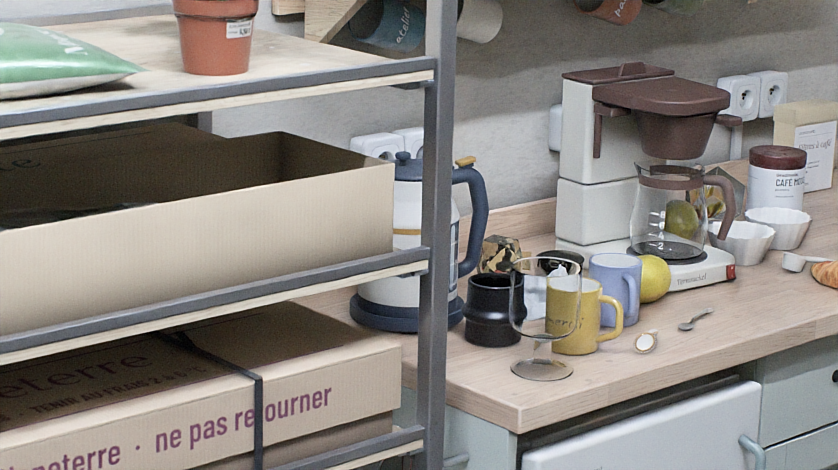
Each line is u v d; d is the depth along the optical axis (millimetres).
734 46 3553
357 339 2375
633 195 3095
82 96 2052
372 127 2989
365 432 2360
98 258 2036
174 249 2101
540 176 3274
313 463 2278
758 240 3077
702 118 2913
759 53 3608
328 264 2259
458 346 2669
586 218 3042
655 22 3387
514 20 3148
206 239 2128
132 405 2129
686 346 2695
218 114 2780
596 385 2531
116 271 2055
